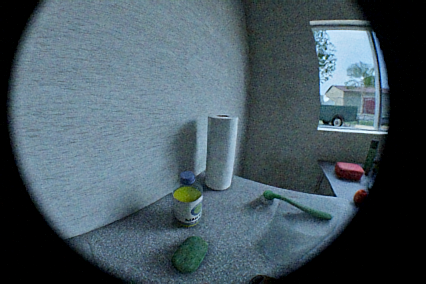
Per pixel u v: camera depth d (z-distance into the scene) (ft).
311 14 2.044
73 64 0.444
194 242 0.474
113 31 0.611
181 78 1.194
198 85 1.427
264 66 3.349
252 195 1.009
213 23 1.668
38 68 0.271
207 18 1.525
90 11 0.442
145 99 0.887
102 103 0.621
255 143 3.611
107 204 0.570
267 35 3.153
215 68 1.744
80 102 0.504
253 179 3.576
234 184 1.245
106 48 0.599
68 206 0.336
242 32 3.038
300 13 2.276
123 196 0.690
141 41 0.802
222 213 0.811
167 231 0.601
